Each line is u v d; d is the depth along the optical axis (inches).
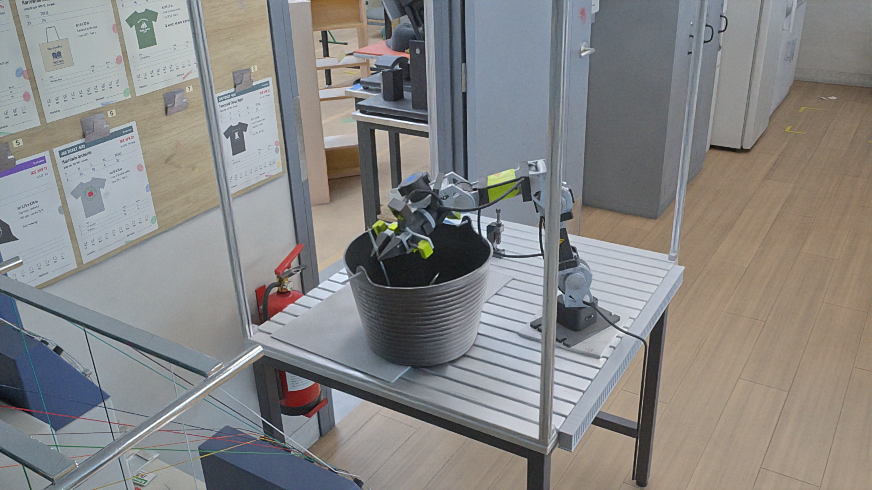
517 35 126.92
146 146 74.96
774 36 199.76
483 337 73.23
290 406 95.03
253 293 92.68
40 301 18.21
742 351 125.61
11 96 62.93
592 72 165.81
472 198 67.12
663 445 106.46
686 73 165.60
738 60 196.96
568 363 69.07
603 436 108.49
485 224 95.57
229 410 93.42
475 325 69.92
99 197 71.72
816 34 259.68
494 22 121.03
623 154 169.29
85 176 70.06
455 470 103.45
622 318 74.67
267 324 76.54
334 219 176.90
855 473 100.57
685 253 156.53
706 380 119.10
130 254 76.58
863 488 98.19
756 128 205.44
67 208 69.27
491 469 103.40
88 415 39.65
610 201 175.31
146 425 14.30
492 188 66.99
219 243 86.33
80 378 38.77
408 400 65.95
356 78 289.90
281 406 95.38
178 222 80.23
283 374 93.05
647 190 169.56
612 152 170.47
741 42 194.95
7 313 49.28
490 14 119.69
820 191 182.09
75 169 69.08
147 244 78.06
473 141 125.43
